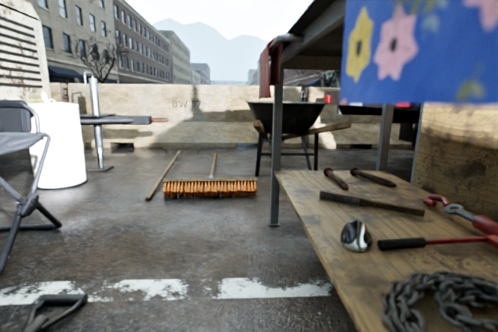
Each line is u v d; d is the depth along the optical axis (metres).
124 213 1.713
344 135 4.079
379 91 0.324
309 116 2.452
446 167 1.397
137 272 1.141
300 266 1.203
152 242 1.379
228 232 1.497
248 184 2.015
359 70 0.377
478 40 0.193
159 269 1.164
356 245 0.714
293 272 1.160
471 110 1.250
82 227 1.522
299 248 1.348
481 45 0.190
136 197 1.988
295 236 1.465
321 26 0.703
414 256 0.703
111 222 1.588
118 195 2.021
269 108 2.393
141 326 0.873
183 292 1.028
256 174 2.568
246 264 1.212
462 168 1.299
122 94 3.905
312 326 0.884
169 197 1.999
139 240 1.396
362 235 0.725
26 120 1.414
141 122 2.600
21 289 1.032
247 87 3.992
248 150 3.815
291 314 0.933
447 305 0.471
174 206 1.837
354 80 0.394
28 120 1.416
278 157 1.505
